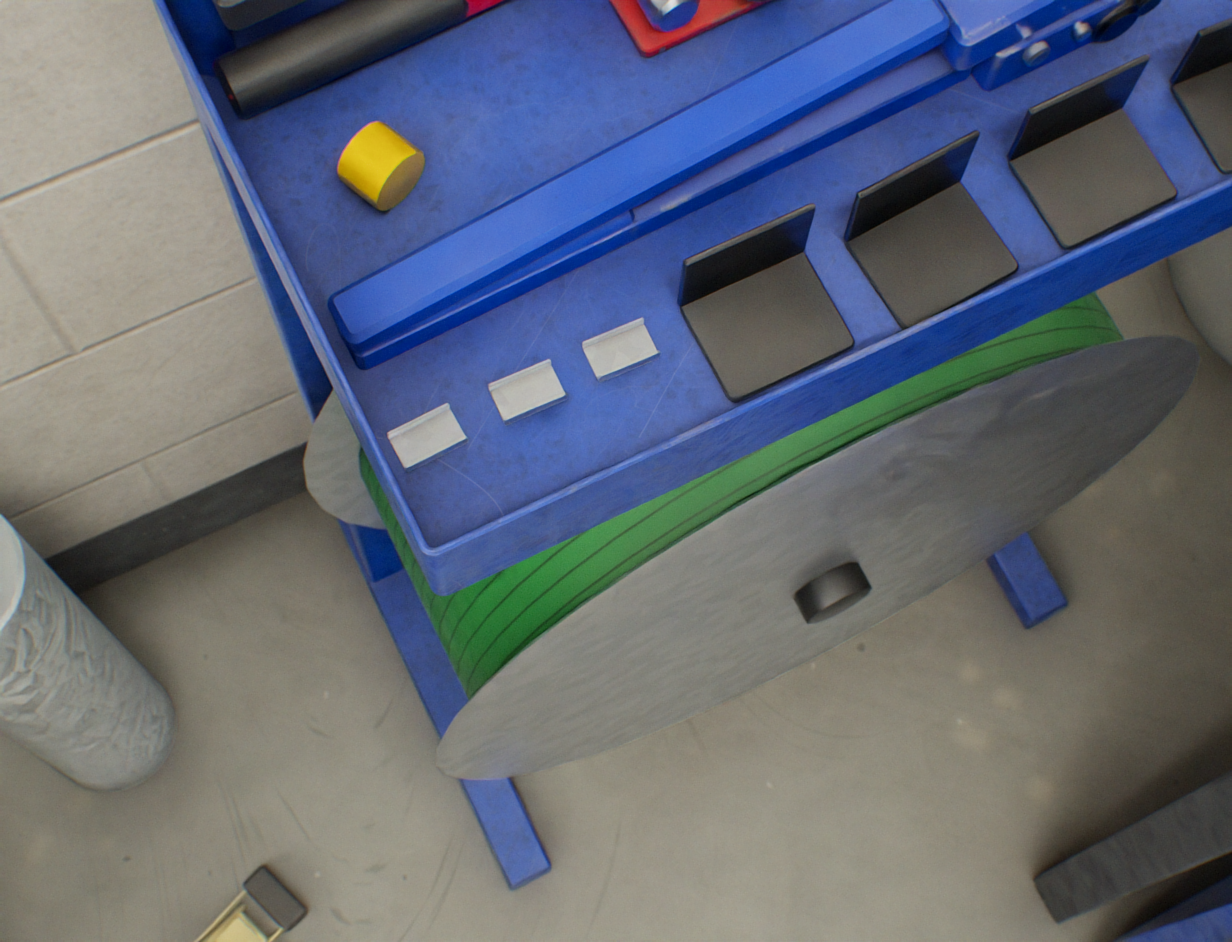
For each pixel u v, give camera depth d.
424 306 0.746
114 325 1.187
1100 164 0.818
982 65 0.818
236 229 1.154
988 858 1.524
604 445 0.767
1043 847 1.529
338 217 0.794
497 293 0.771
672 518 1.002
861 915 1.504
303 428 1.476
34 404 1.229
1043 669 1.578
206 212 1.120
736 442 0.747
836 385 0.743
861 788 1.537
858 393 0.768
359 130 0.808
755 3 0.830
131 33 0.935
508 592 1.067
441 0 0.799
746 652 1.315
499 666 1.090
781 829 1.523
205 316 1.234
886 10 0.772
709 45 0.830
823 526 1.076
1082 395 1.096
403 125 0.809
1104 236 0.810
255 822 1.502
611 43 0.828
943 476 1.111
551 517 0.717
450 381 0.772
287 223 0.792
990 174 0.817
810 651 1.441
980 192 0.814
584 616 0.993
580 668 1.102
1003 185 0.815
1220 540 1.623
